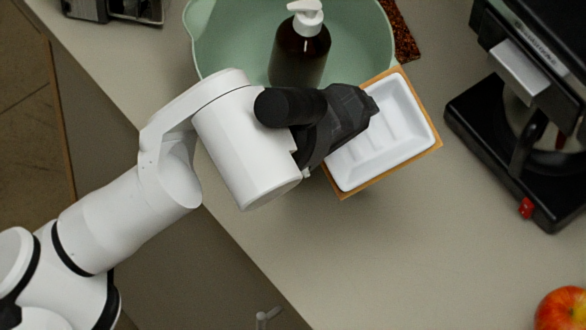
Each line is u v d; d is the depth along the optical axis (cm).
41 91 307.3
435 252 191.8
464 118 195.9
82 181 252.0
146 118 199.1
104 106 218.0
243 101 149.0
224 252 211.2
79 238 156.2
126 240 155.7
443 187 196.0
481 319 188.0
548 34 168.6
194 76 202.2
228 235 192.7
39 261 155.7
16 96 306.6
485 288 189.9
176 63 203.1
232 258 209.8
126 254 157.5
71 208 158.3
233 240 192.2
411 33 206.4
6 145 301.5
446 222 193.8
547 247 192.7
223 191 194.7
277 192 150.4
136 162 220.9
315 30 189.7
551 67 171.1
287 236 192.2
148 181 152.5
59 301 157.0
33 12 206.4
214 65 197.7
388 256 191.4
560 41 168.0
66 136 249.6
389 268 190.7
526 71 173.3
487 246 192.5
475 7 179.2
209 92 148.8
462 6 208.6
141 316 272.2
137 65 202.7
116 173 232.7
